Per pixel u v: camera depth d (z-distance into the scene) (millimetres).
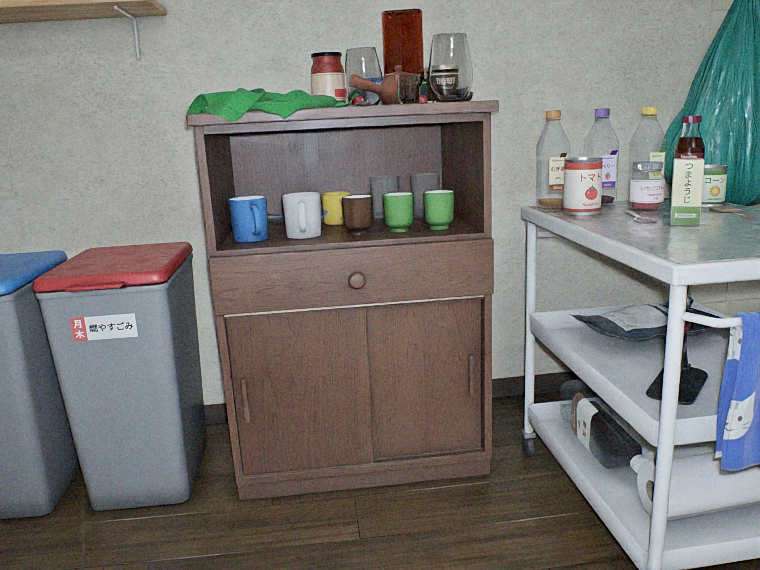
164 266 1303
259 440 1371
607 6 1640
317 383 1355
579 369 1178
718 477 1083
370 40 1592
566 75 1672
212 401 1779
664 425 892
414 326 1369
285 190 1647
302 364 1340
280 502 1403
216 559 1222
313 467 1403
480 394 1428
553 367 1880
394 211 1343
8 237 1604
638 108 1717
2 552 1260
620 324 1311
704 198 1277
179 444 1377
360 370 1359
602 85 1690
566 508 1330
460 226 1401
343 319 1326
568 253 1797
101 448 1350
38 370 1360
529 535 1250
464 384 1417
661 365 1218
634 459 1196
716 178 1261
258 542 1268
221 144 1436
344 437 1394
